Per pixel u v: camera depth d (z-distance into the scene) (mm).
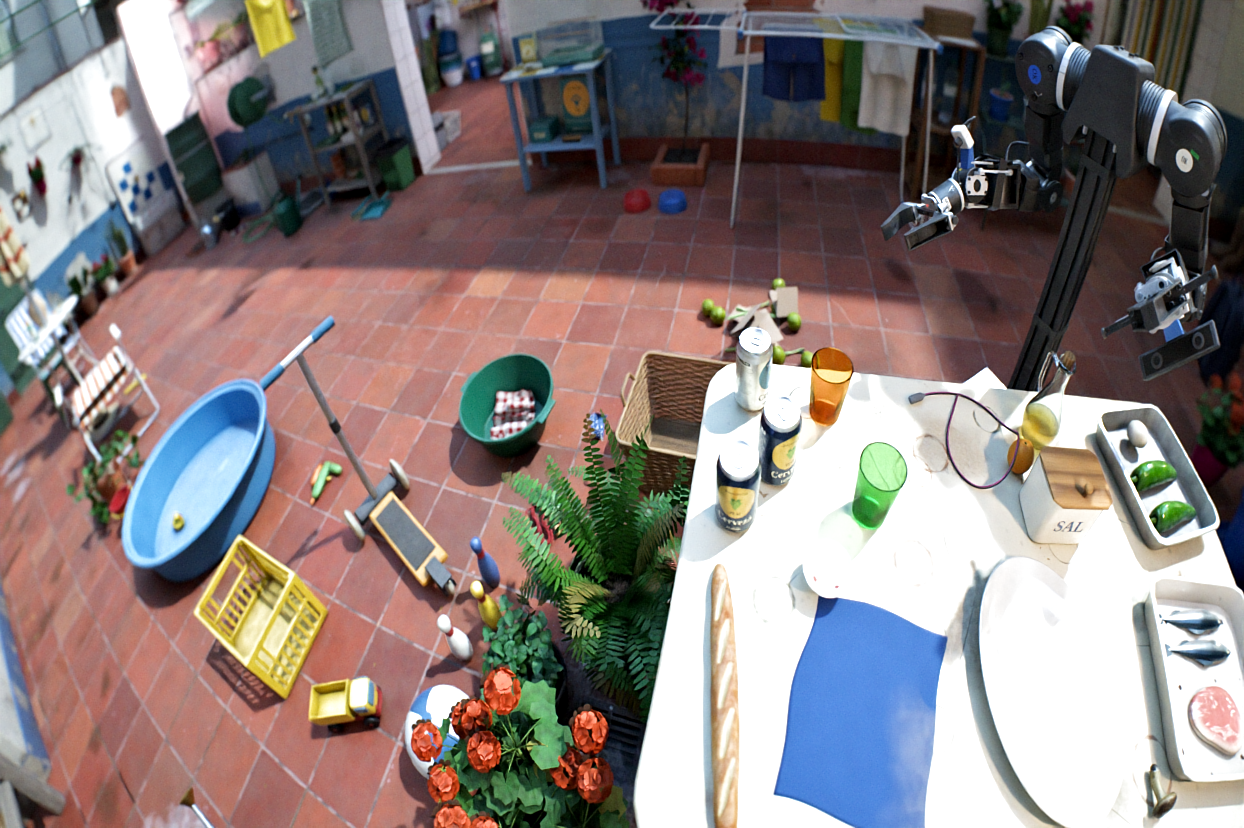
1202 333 345
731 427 830
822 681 531
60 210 3577
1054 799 340
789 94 2265
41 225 3323
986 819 368
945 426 748
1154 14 2624
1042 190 712
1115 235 2214
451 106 5683
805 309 2131
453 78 6441
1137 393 1437
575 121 3248
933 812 395
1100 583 491
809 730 496
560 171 3557
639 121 3326
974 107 2253
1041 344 755
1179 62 2470
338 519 1681
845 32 2099
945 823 383
